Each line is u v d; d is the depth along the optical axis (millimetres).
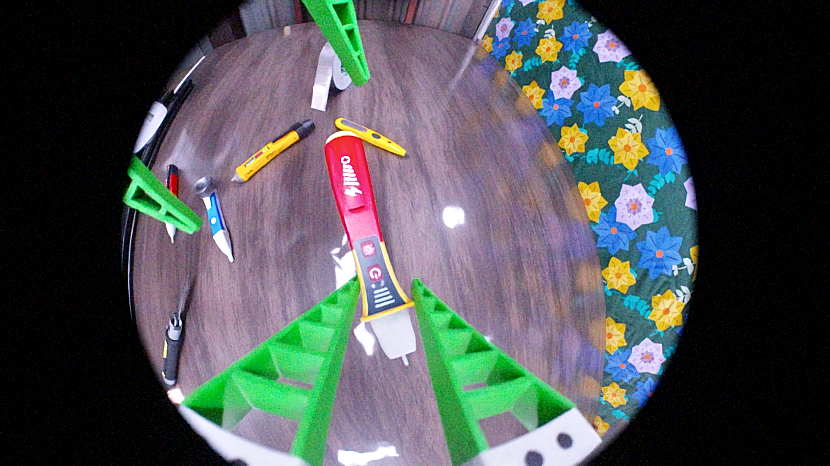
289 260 196
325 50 183
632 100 156
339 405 165
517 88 460
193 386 102
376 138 245
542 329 256
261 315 171
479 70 425
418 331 213
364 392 178
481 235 265
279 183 213
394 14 751
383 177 250
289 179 218
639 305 222
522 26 318
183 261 147
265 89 241
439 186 267
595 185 337
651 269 198
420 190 258
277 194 209
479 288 244
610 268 318
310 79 269
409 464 152
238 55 248
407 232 239
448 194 268
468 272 246
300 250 202
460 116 324
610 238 315
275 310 178
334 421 156
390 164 257
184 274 144
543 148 382
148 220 127
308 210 215
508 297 252
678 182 112
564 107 351
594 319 302
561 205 342
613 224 302
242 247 182
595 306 311
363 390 178
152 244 126
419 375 198
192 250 156
